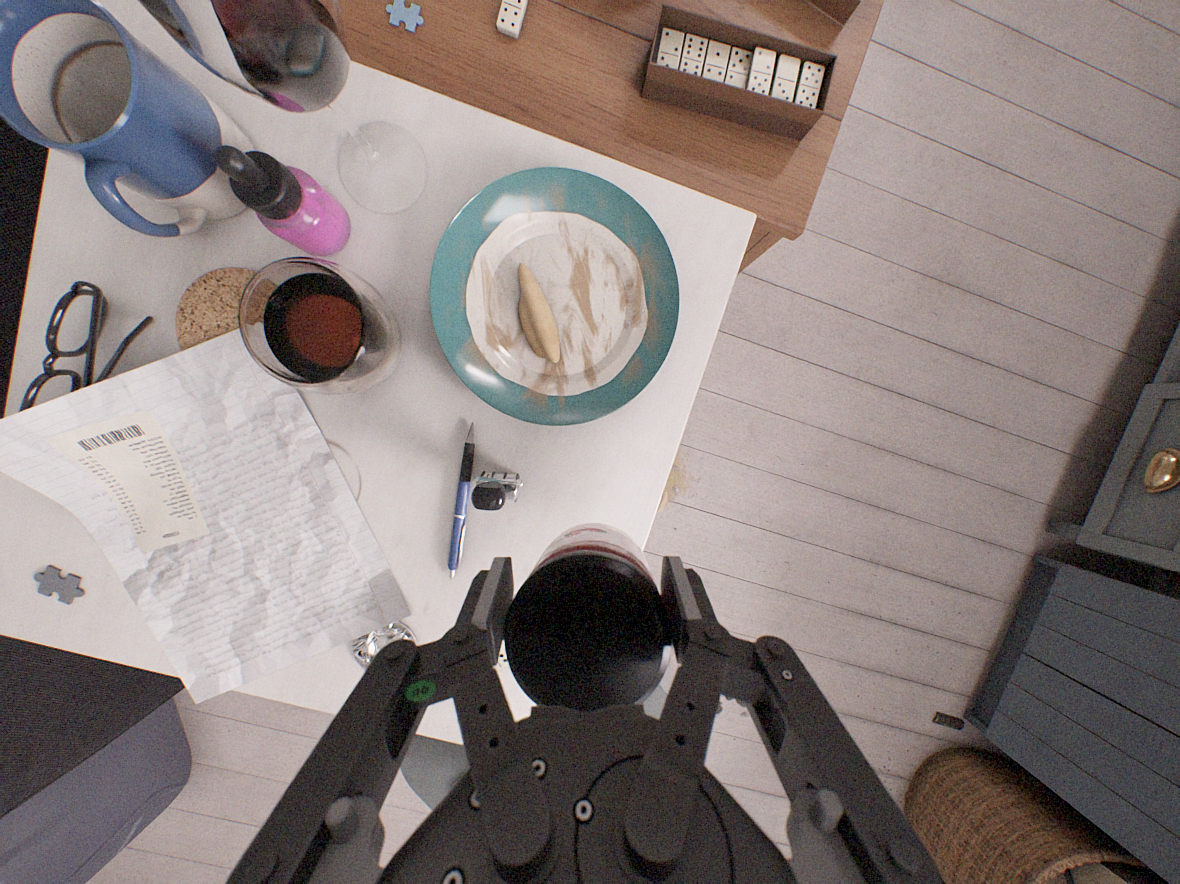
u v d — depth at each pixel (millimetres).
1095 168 915
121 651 337
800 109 403
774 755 109
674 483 945
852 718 1050
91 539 325
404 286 316
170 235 259
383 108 300
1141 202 931
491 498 271
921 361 945
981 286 932
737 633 1002
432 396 327
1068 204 921
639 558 176
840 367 936
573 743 94
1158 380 881
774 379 930
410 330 320
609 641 144
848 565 997
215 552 332
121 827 784
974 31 864
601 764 90
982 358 953
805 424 947
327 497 331
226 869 997
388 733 113
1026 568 1027
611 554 152
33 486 298
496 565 156
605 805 83
